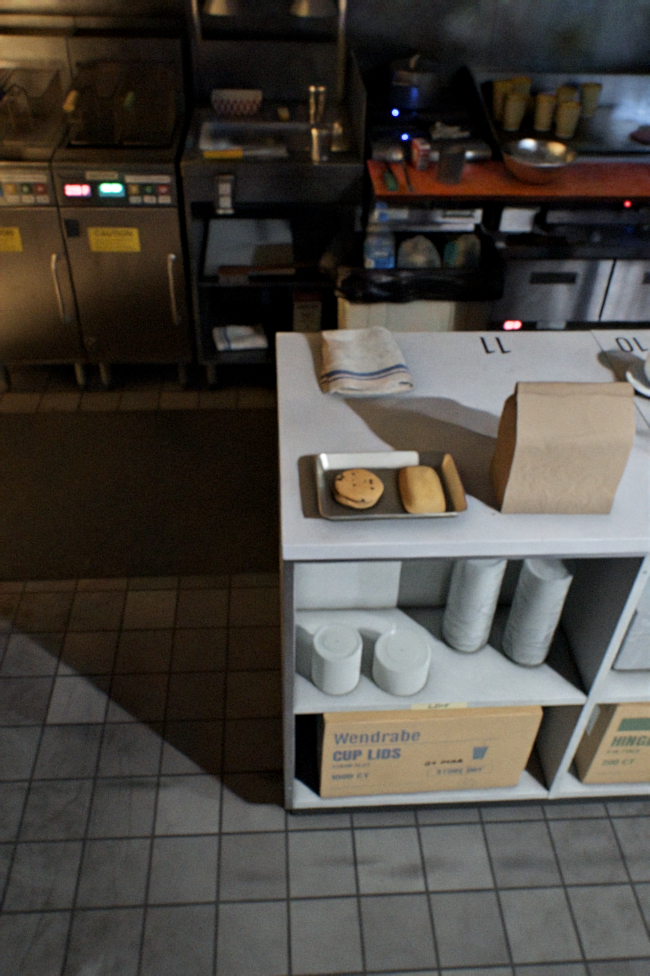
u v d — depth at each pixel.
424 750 1.721
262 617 2.386
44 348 3.052
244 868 1.827
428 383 1.608
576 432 1.226
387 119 2.935
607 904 1.789
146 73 2.937
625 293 3.034
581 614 1.628
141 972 1.661
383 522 1.296
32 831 1.879
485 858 1.860
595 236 2.939
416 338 1.742
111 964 1.671
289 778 1.734
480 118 3.008
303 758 1.890
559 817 1.940
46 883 1.790
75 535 2.620
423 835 1.897
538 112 2.968
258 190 2.720
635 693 1.614
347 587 1.717
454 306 2.541
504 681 1.628
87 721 2.104
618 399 1.231
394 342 1.669
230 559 2.557
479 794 1.834
